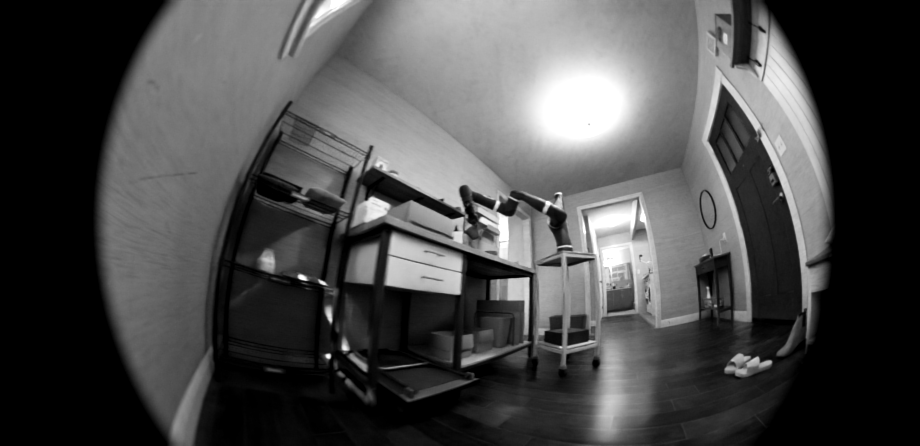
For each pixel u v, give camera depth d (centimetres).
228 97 24.3
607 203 312.3
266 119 66.4
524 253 377.7
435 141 226.3
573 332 134.0
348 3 56.9
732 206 99.1
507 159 288.3
